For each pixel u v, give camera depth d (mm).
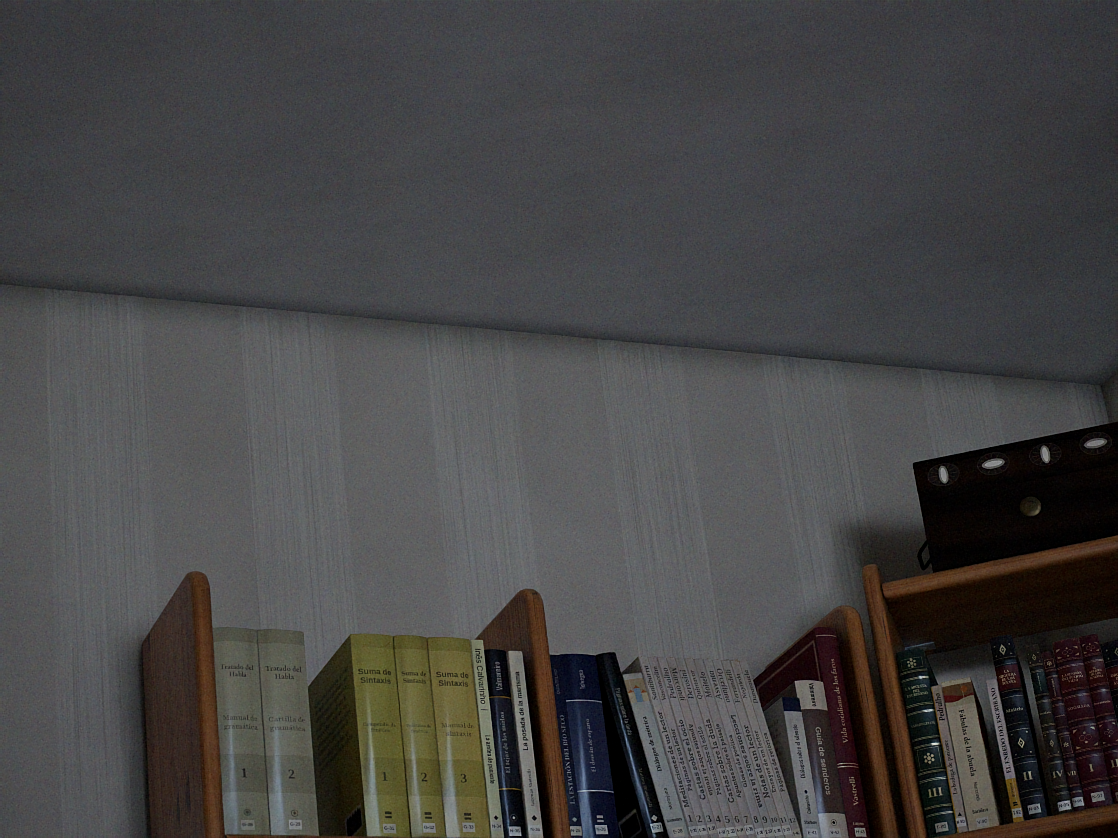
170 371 3490
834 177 3450
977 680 3758
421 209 3405
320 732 3211
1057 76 3289
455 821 3070
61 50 3002
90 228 3355
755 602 3675
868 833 3280
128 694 3258
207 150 3223
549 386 3710
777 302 3742
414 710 3114
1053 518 3434
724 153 3365
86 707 3229
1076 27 3195
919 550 3525
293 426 3523
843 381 3916
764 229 3552
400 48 3075
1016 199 3555
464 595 3504
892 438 3901
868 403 3915
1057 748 3293
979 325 3877
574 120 3256
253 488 3457
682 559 3662
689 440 3759
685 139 3325
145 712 3228
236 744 3008
